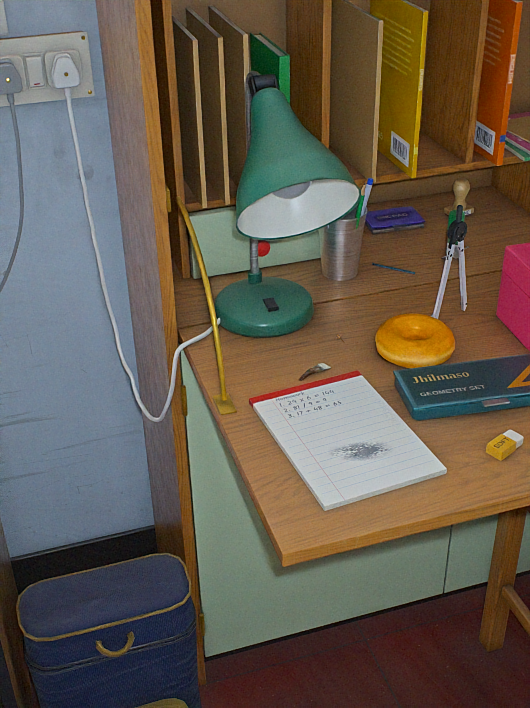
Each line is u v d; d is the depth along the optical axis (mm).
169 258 1210
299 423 1091
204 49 1291
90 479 1778
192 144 1318
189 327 1290
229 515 1479
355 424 1087
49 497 1770
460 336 1257
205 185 1315
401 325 1220
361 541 949
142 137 1146
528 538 1745
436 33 1467
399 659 1716
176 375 1308
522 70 1582
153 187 1152
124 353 1655
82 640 1326
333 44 1440
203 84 1334
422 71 1322
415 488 1002
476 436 1075
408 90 1365
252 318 1260
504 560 1594
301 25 1351
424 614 1803
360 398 1130
